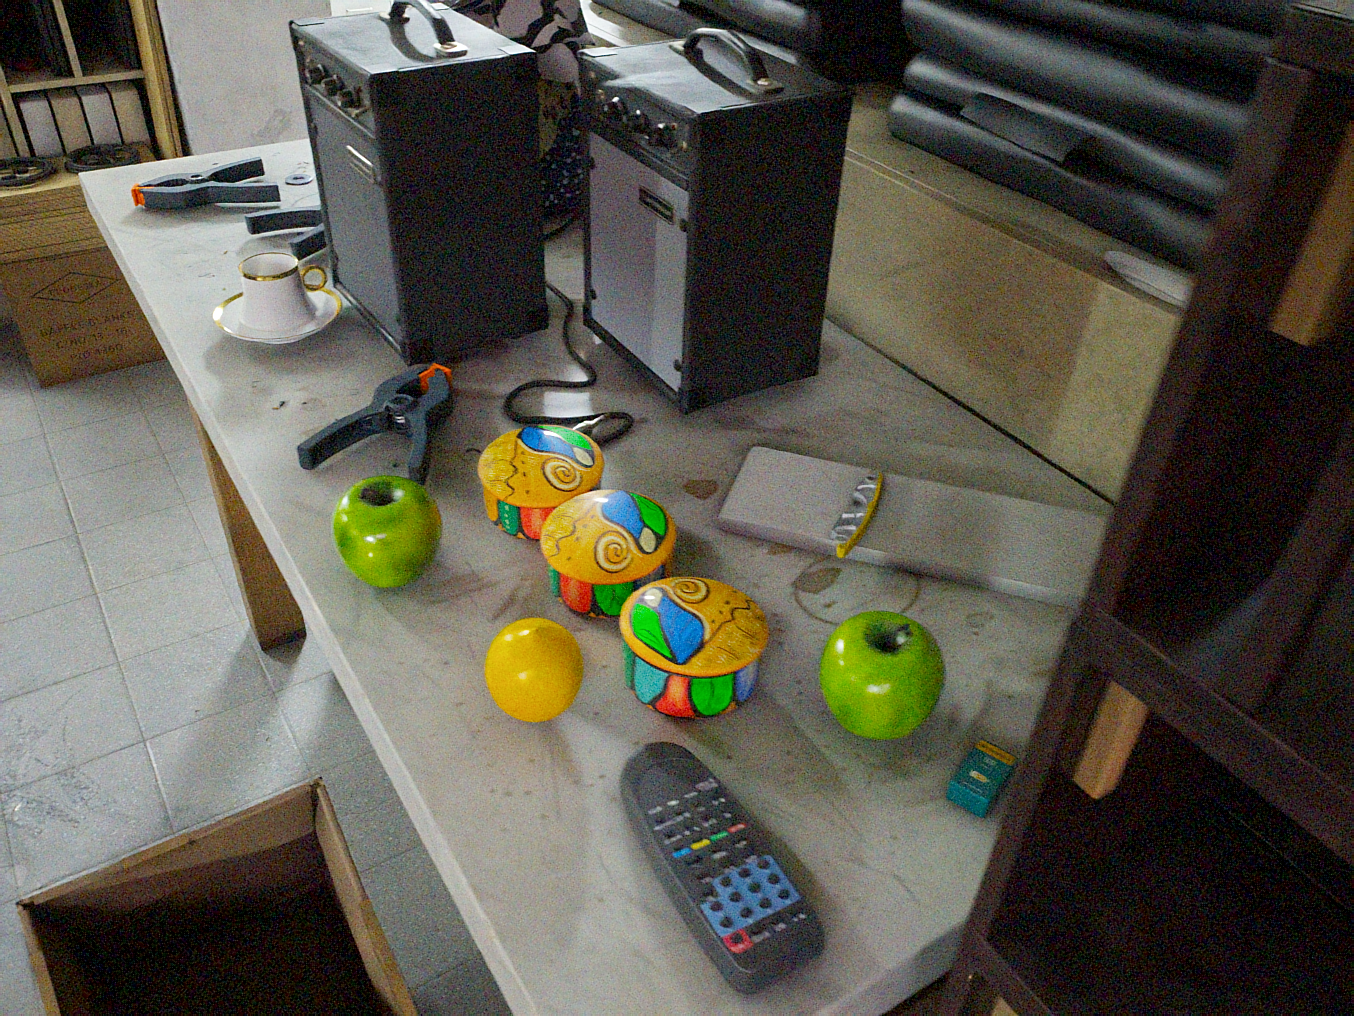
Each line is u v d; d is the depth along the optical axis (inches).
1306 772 12.70
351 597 31.95
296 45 40.48
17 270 93.39
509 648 26.59
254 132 98.49
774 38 49.46
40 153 97.16
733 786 26.93
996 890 18.61
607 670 29.93
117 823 62.80
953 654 30.85
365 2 186.04
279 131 99.59
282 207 54.55
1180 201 35.76
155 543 82.66
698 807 25.26
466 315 41.83
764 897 23.46
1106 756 16.51
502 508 33.82
